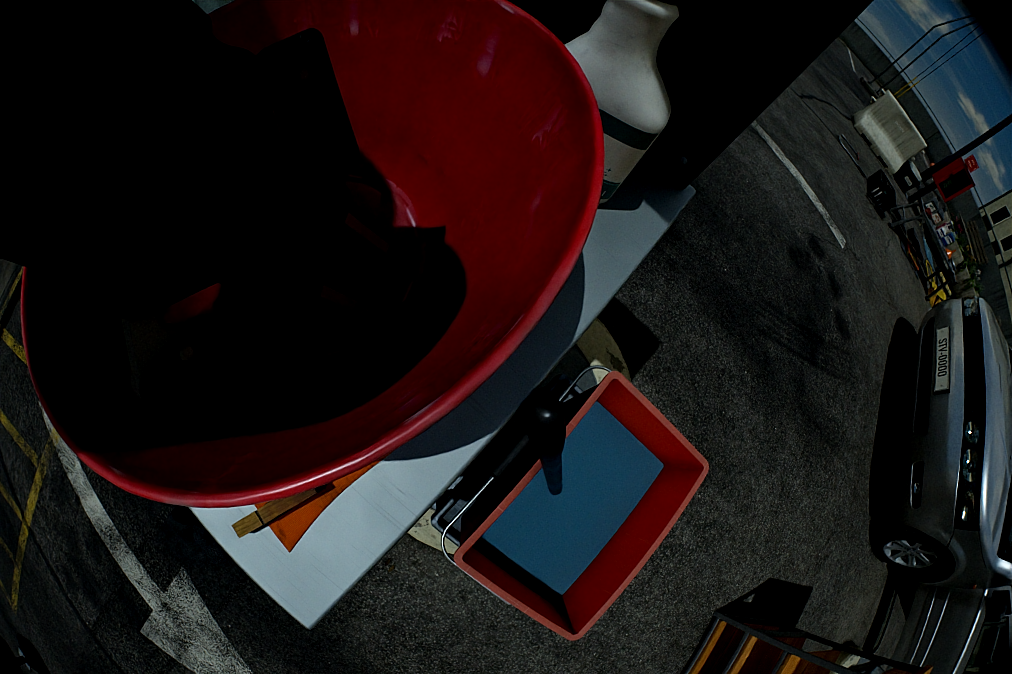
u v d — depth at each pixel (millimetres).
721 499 1259
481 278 189
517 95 165
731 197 1586
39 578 559
